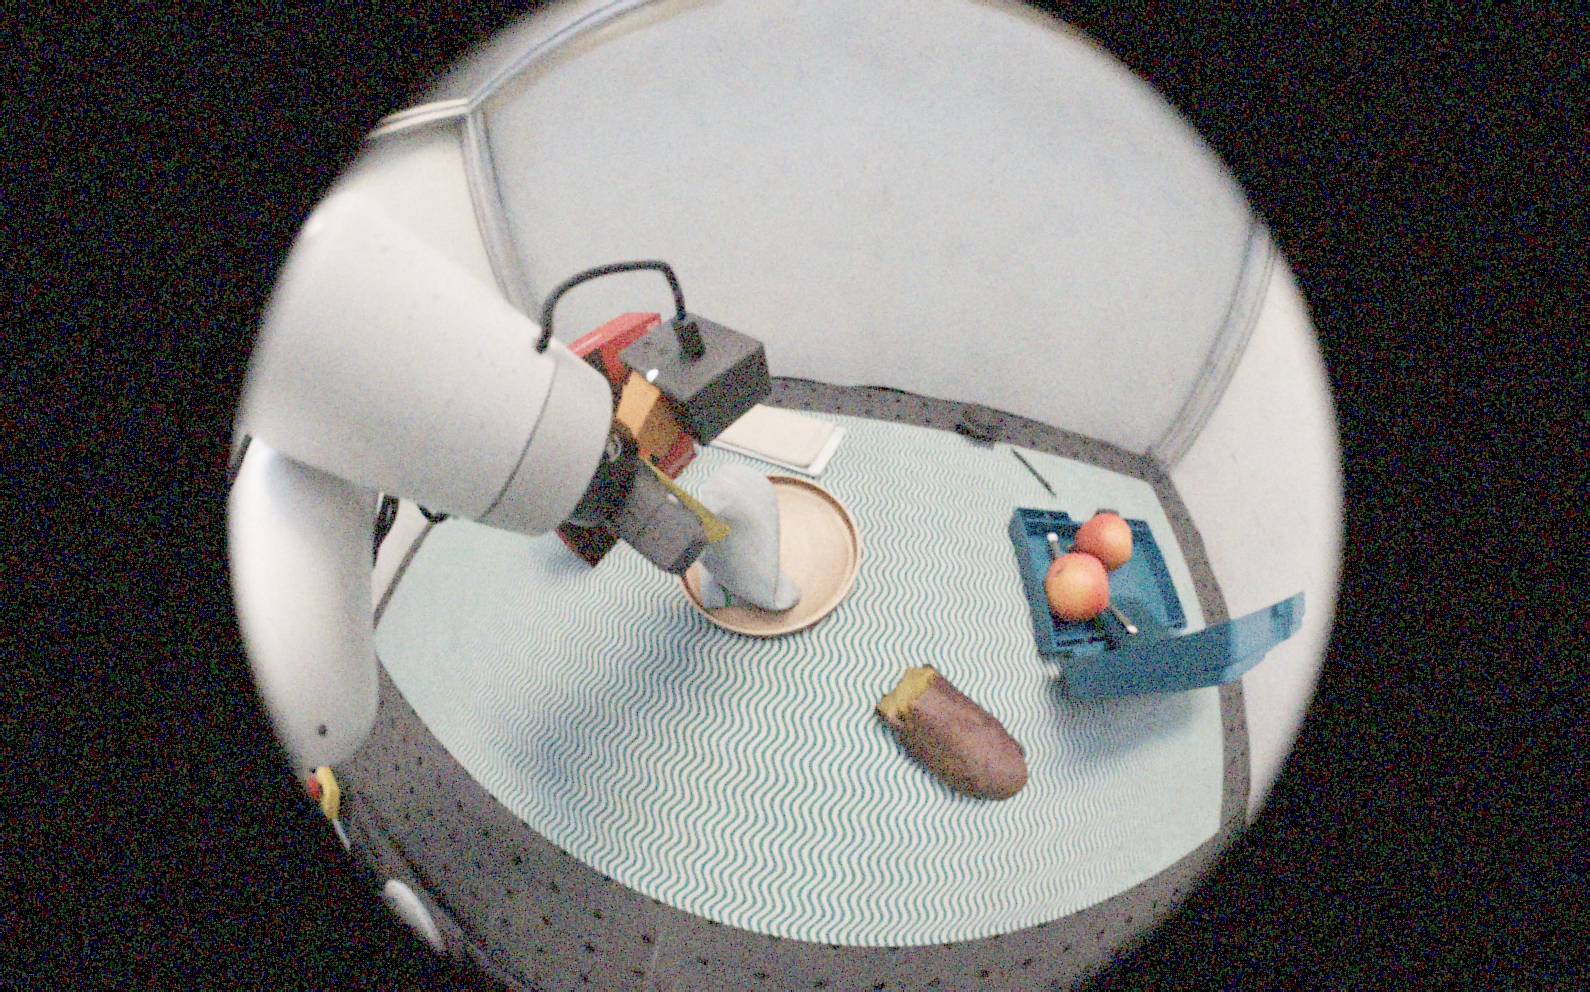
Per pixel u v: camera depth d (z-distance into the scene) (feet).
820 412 1.743
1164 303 0.824
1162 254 0.644
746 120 0.864
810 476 1.439
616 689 0.894
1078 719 0.715
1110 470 1.437
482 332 0.191
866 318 1.586
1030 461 1.476
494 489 0.253
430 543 1.268
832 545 1.188
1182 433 1.174
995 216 0.979
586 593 1.110
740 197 1.193
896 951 0.354
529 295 1.715
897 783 0.707
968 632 0.972
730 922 0.449
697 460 1.535
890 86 0.627
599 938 0.342
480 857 0.412
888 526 1.259
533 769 0.687
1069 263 0.990
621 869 0.528
